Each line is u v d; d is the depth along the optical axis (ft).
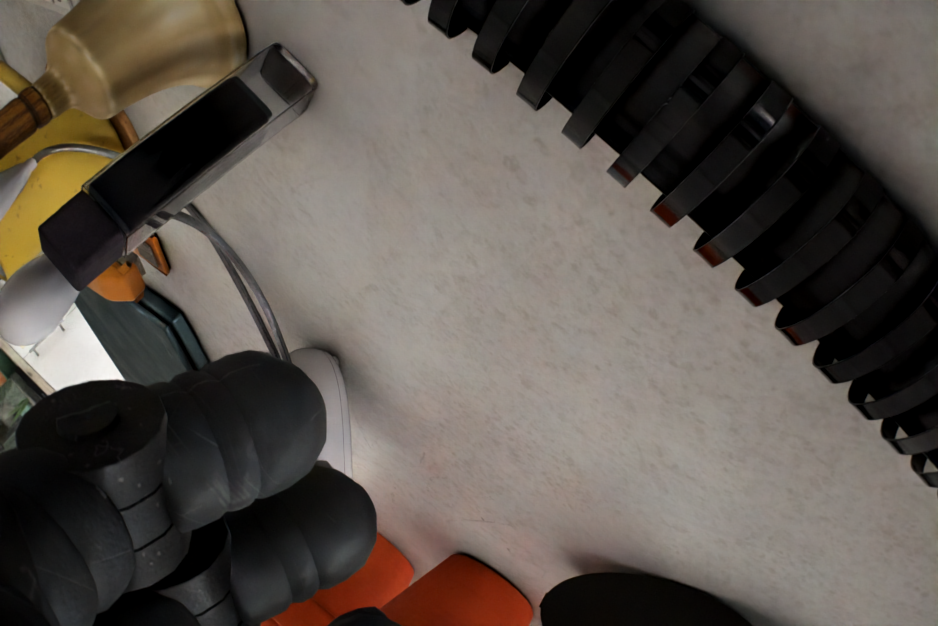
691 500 1.097
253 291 1.460
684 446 1.017
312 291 1.416
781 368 0.803
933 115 0.507
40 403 0.200
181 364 2.109
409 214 1.051
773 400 0.845
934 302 0.549
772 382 0.827
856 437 0.793
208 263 1.661
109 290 1.739
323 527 0.252
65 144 1.327
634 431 1.069
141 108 1.352
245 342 1.864
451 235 1.024
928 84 0.493
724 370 0.865
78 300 2.493
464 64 0.795
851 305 0.581
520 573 1.775
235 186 1.324
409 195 1.021
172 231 1.673
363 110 0.956
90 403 0.198
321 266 1.324
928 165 0.538
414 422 1.537
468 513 1.706
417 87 0.865
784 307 0.682
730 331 0.817
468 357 1.220
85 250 0.820
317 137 1.061
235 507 0.215
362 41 0.866
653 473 1.112
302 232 1.283
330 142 1.050
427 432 1.530
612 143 0.688
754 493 0.986
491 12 0.608
